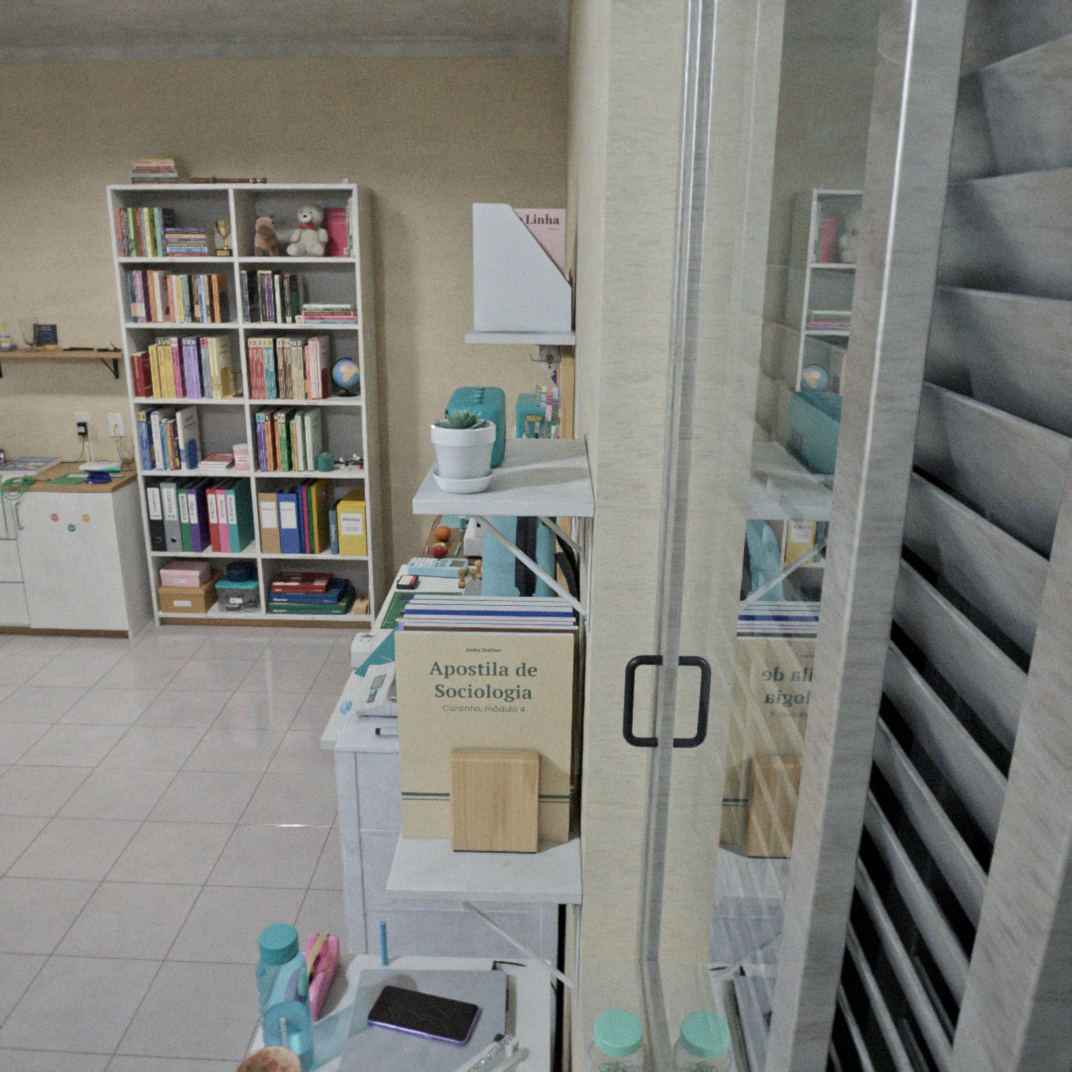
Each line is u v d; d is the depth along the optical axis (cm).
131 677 410.9
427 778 113.2
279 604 462.1
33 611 445.0
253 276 425.3
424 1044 129.4
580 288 160.4
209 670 418.7
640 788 100.6
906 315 31.2
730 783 59.3
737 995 55.5
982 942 27.8
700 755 71.2
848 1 43.7
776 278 49.1
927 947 38.9
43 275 447.0
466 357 454.0
